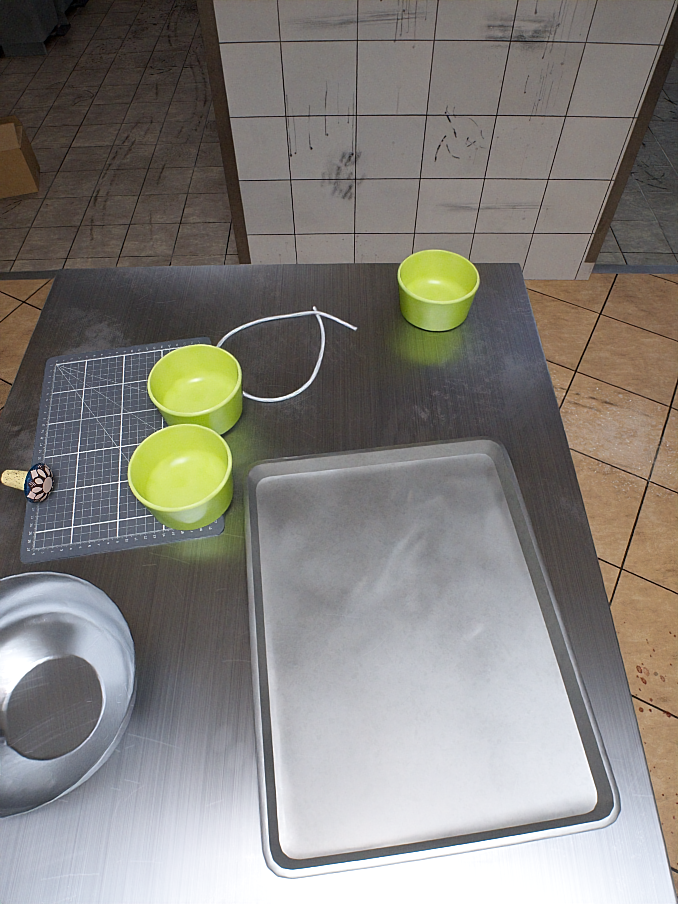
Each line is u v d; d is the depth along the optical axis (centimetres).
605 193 192.6
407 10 150.4
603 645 59.3
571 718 55.2
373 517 67.4
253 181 189.6
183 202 251.1
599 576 63.4
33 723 55.3
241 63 160.8
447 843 48.8
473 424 74.7
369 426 74.7
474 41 156.3
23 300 218.4
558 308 213.1
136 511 68.0
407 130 176.4
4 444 73.7
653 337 205.0
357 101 169.5
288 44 157.0
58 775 51.7
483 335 83.3
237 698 56.9
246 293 88.5
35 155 275.1
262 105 170.2
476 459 71.6
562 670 57.3
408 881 48.5
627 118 172.5
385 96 168.3
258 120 173.8
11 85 317.1
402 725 55.2
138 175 263.3
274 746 54.2
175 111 295.6
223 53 158.7
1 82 319.6
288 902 47.7
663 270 224.4
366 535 66.1
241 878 48.7
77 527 66.9
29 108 301.4
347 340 82.9
